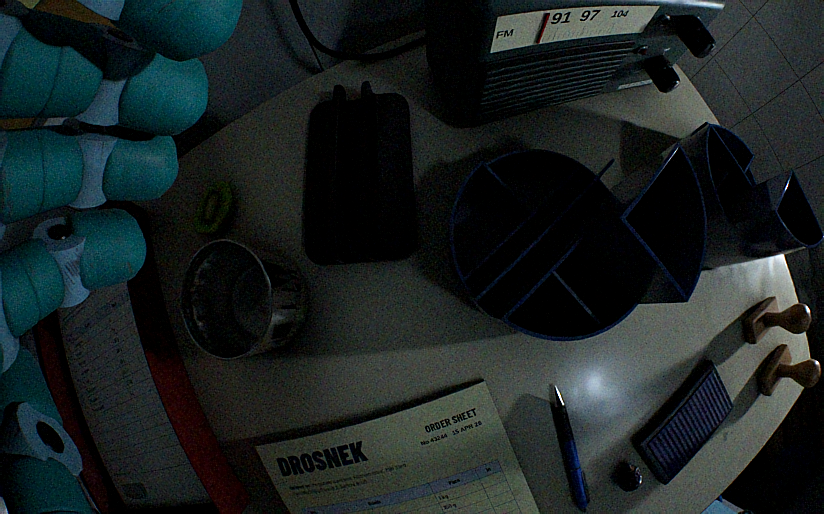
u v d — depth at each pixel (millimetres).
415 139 280
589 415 231
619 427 228
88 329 210
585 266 208
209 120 314
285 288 207
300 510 198
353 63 298
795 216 166
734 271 260
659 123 294
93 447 176
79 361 199
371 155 256
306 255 256
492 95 224
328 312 246
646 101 299
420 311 249
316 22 284
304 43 302
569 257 220
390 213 254
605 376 239
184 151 327
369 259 250
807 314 176
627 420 229
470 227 260
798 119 480
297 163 273
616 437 226
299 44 300
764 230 162
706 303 253
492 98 229
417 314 248
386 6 311
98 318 214
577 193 226
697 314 250
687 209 157
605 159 281
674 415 218
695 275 136
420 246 260
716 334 246
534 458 223
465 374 239
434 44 232
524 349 244
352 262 249
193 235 256
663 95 303
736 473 207
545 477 218
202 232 246
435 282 254
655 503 206
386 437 219
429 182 272
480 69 193
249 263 241
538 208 236
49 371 166
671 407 224
